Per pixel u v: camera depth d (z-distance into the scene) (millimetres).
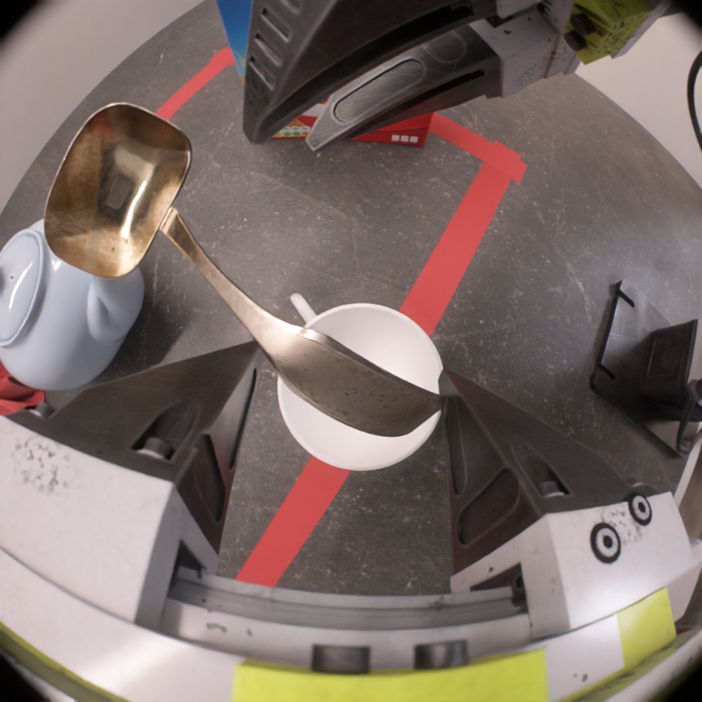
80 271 173
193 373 72
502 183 291
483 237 282
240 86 303
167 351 264
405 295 274
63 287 164
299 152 290
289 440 258
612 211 294
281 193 284
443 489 255
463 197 287
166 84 306
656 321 268
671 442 252
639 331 266
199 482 52
